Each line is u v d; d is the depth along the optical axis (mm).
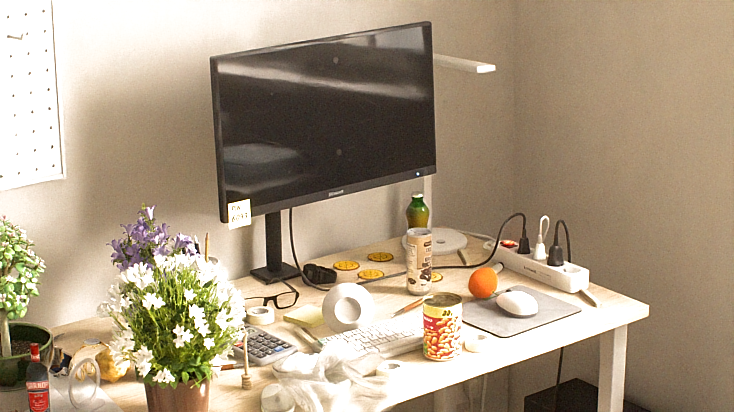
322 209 3517
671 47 3347
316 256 3539
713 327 3406
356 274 3399
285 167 3103
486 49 3705
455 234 3594
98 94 3097
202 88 3245
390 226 3653
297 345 3028
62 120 3029
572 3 3568
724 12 3205
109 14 3068
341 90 3151
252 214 3077
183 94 3220
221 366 2643
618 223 3588
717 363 3416
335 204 3537
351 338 2994
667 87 3380
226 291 2735
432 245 3524
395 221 3659
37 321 3134
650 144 3456
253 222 3409
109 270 3212
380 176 3255
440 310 2915
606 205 3609
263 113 3047
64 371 2890
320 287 3284
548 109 3705
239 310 2664
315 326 3117
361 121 3197
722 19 3214
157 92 3181
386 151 3252
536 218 3817
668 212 3452
